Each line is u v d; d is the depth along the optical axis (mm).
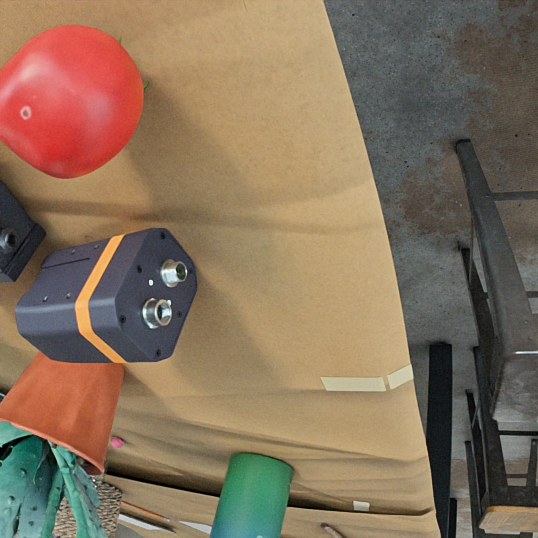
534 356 783
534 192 988
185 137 230
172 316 280
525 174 1179
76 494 356
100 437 402
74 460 387
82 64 156
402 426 437
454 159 1204
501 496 1461
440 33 959
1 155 266
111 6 182
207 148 232
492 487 1491
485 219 987
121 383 459
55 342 272
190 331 376
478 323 1216
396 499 631
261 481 554
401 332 333
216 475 719
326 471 584
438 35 964
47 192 284
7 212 287
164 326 272
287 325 338
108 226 297
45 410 374
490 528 1625
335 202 243
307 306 315
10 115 157
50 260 303
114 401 436
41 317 267
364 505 683
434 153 1206
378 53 1034
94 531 341
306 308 317
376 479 573
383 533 835
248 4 172
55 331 262
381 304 306
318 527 895
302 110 205
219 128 221
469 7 897
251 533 514
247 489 548
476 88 1036
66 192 280
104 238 307
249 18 176
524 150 1126
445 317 1721
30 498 407
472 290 1307
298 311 322
